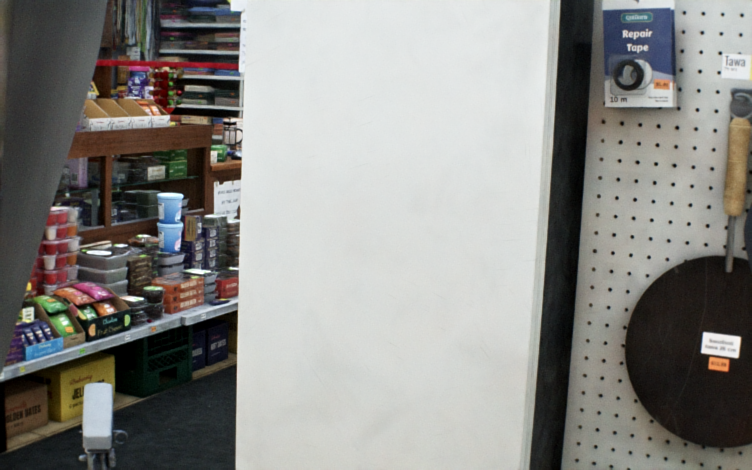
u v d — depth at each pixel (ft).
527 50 4.253
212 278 15.232
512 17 4.265
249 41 4.830
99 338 12.912
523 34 4.253
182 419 13.258
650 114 4.681
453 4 4.371
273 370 4.972
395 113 4.546
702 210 4.625
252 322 4.994
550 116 4.324
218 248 16.299
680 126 4.627
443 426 4.611
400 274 4.622
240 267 4.989
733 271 4.554
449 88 4.423
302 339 4.881
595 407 4.949
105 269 13.595
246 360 5.034
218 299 15.449
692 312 4.657
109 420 5.881
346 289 4.749
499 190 4.376
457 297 4.514
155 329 13.830
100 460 5.700
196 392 14.394
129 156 17.445
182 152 16.500
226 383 14.876
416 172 4.534
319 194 4.756
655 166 4.698
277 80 4.787
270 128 4.831
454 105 4.422
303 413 4.926
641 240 4.765
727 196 4.465
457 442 4.589
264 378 5.000
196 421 13.212
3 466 11.326
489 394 4.497
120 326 13.256
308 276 4.829
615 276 4.838
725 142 4.546
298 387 4.921
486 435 4.524
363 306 4.720
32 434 12.434
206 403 13.945
